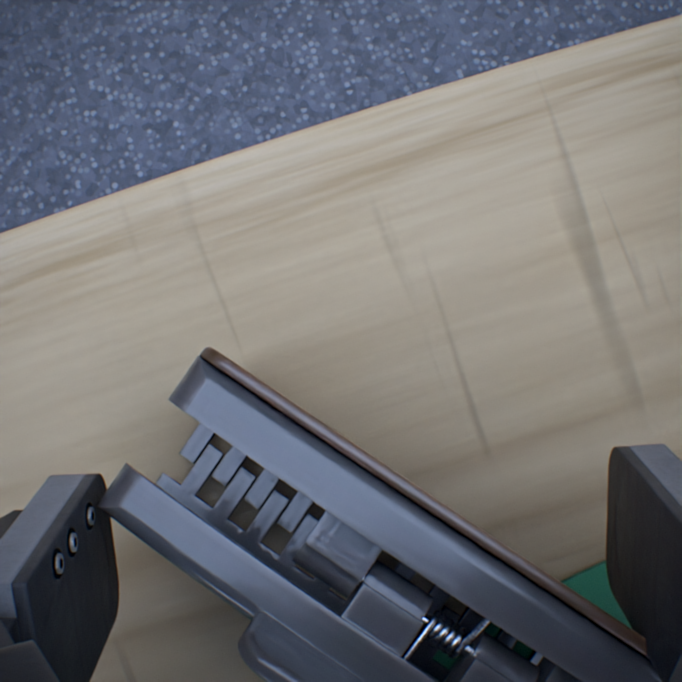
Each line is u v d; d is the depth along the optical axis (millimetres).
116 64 932
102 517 132
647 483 117
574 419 158
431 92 162
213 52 931
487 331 159
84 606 120
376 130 161
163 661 157
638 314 159
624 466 127
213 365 132
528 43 924
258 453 123
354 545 123
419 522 121
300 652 115
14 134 931
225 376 127
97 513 130
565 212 160
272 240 161
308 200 161
